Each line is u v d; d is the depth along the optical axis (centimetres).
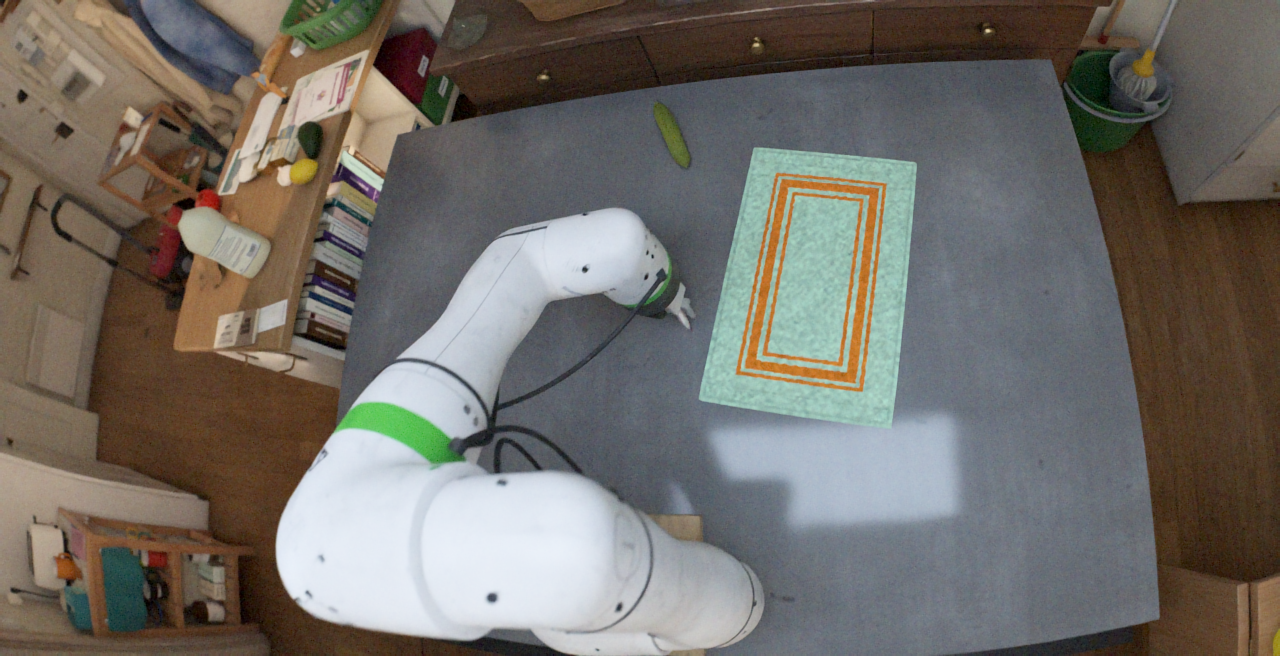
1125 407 87.0
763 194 107.0
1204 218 170.3
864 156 108.3
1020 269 97.4
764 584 83.3
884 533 84.5
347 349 105.2
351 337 106.1
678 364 97.4
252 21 131.9
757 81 117.3
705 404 94.6
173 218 75.5
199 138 157.4
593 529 29.4
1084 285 95.2
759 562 84.6
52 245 171.3
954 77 113.2
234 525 161.9
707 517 87.9
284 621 147.0
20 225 140.3
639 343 99.5
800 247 102.5
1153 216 172.5
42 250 161.8
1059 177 103.0
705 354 97.6
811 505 87.2
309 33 116.0
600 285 66.9
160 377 191.8
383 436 36.2
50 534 69.8
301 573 27.0
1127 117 159.9
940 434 89.1
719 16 106.8
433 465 33.4
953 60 123.8
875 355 94.3
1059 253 97.7
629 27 107.9
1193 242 167.8
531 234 65.9
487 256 61.9
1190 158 162.0
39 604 55.1
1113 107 188.2
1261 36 117.2
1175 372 154.2
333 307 112.6
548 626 28.8
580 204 110.9
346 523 28.2
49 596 61.4
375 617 27.4
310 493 30.2
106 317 214.8
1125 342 90.8
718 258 103.7
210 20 120.1
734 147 111.9
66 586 65.7
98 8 87.0
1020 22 111.3
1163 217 172.1
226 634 127.6
